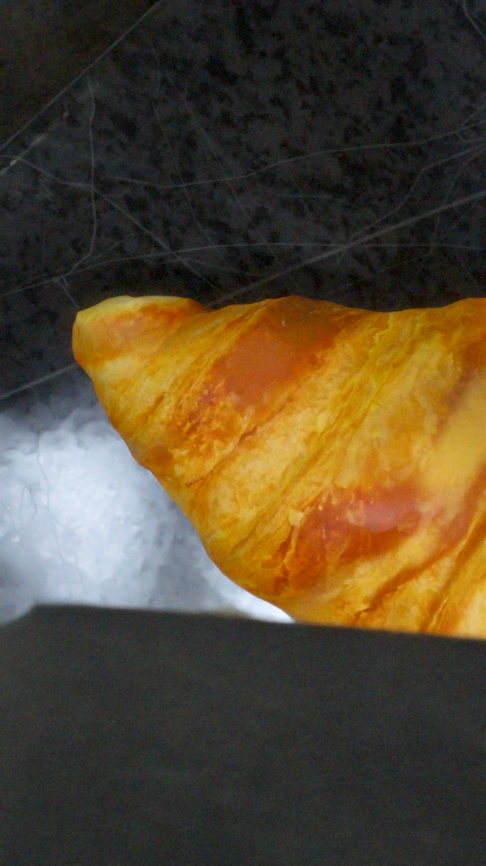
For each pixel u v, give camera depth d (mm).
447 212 257
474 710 53
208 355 237
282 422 233
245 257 257
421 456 229
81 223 255
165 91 253
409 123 255
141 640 56
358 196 256
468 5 253
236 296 258
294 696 52
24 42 973
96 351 243
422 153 255
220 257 257
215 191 255
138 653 55
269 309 240
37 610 59
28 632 56
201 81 253
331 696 53
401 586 234
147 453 241
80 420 260
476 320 238
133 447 243
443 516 230
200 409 236
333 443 230
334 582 236
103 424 260
